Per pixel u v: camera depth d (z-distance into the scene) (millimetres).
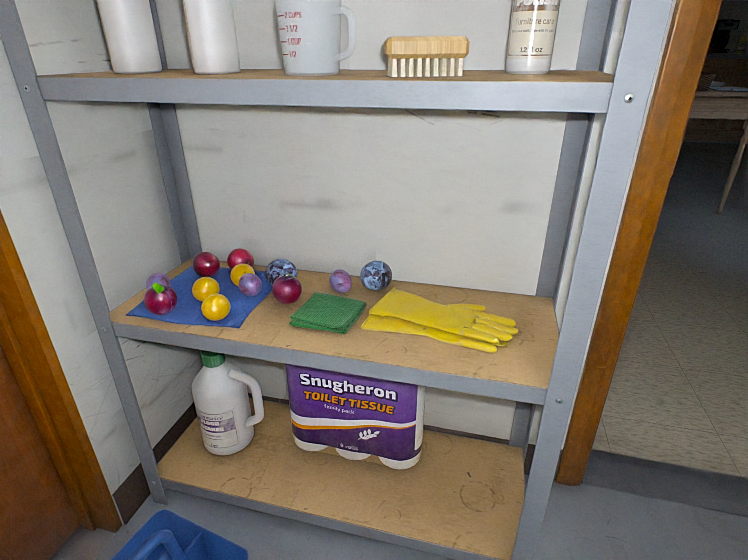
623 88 494
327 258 1044
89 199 868
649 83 486
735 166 2839
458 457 1108
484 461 1096
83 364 896
